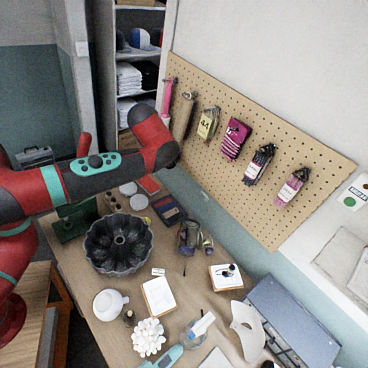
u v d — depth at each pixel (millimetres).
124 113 2156
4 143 1955
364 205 550
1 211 409
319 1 473
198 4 690
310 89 546
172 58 831
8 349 835
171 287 893
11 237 693
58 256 899
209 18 679
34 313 922
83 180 477
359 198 533
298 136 590
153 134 607
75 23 1448
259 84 637
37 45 1666
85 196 499
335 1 455
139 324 743
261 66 614
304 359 699
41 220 990
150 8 1696
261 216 785
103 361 1394
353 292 478
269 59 592
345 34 462
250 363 770
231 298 904
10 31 1525
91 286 846
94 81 2106
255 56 617
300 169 587
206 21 690
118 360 716
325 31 484
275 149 653
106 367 1377
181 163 1030
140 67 2140
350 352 735
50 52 1745
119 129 2248
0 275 662
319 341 741
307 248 714
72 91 1851
